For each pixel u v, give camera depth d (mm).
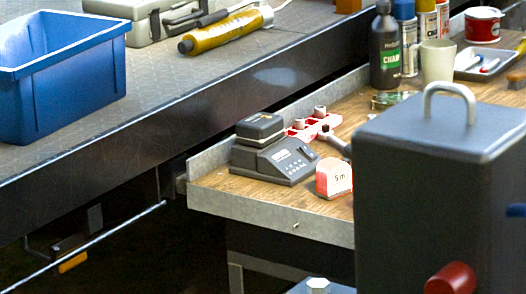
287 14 3520
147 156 2843
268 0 3663
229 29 3282
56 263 2682
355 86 3468
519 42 3771
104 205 4171
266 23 3395
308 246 2876
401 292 1641
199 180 2971
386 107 3299
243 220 2898
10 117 2703
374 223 1631
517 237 1609
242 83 3080
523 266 1639
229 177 2976
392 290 1649
